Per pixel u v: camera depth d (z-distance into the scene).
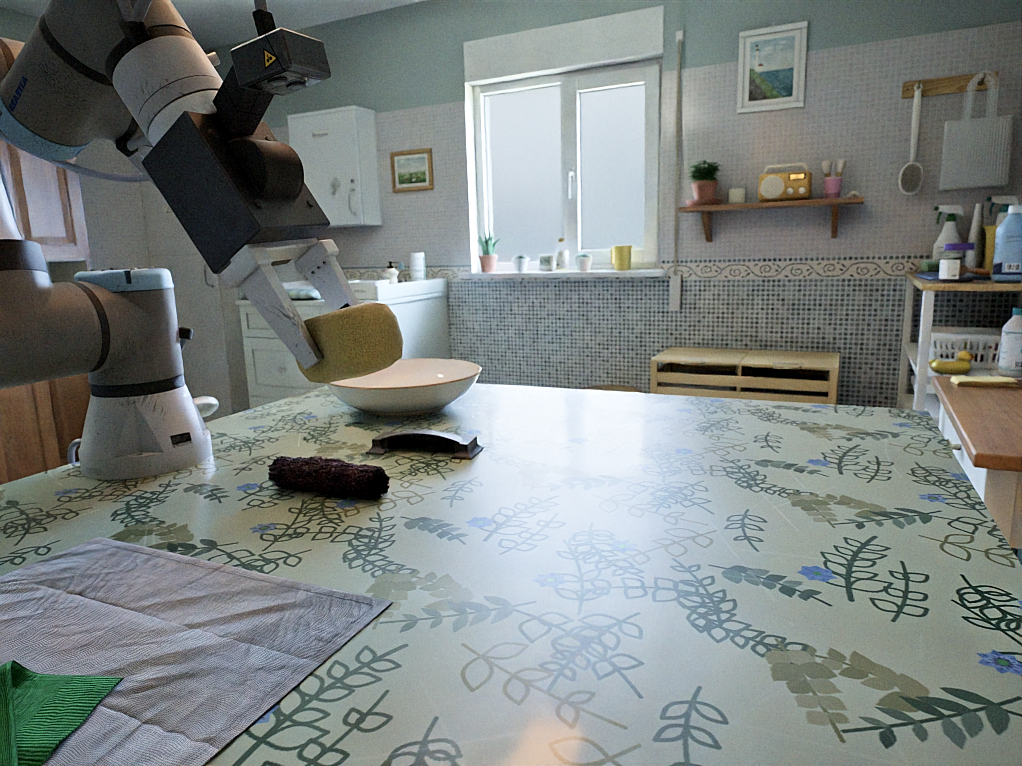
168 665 0.371
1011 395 1.391
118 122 0.521
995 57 2.490
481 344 3.680
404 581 0.458
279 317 0.433
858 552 0.478
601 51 3.116
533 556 0.488
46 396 3.153
